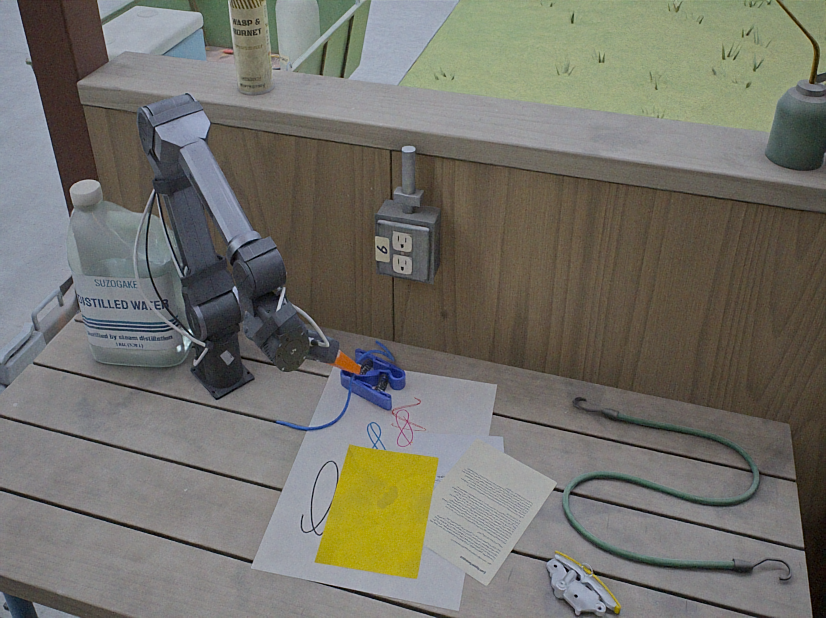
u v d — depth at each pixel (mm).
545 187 1294
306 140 1382
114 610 1067
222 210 1153
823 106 1158
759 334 1307
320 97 1408
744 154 1237
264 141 1409
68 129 1532
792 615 1058
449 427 1323
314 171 1408
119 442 1299
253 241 1141
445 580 1100
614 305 1361
